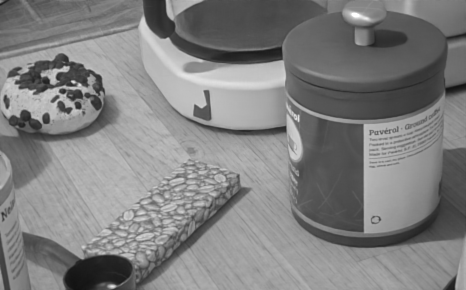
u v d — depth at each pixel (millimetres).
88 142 871
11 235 627
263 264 730
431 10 866
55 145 870
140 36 944
